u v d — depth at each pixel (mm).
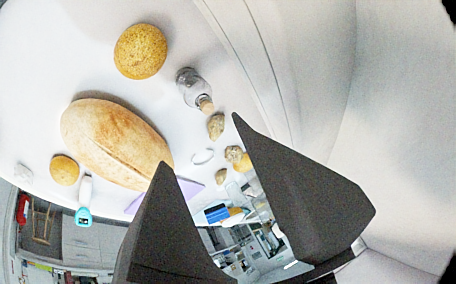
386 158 91
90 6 98
